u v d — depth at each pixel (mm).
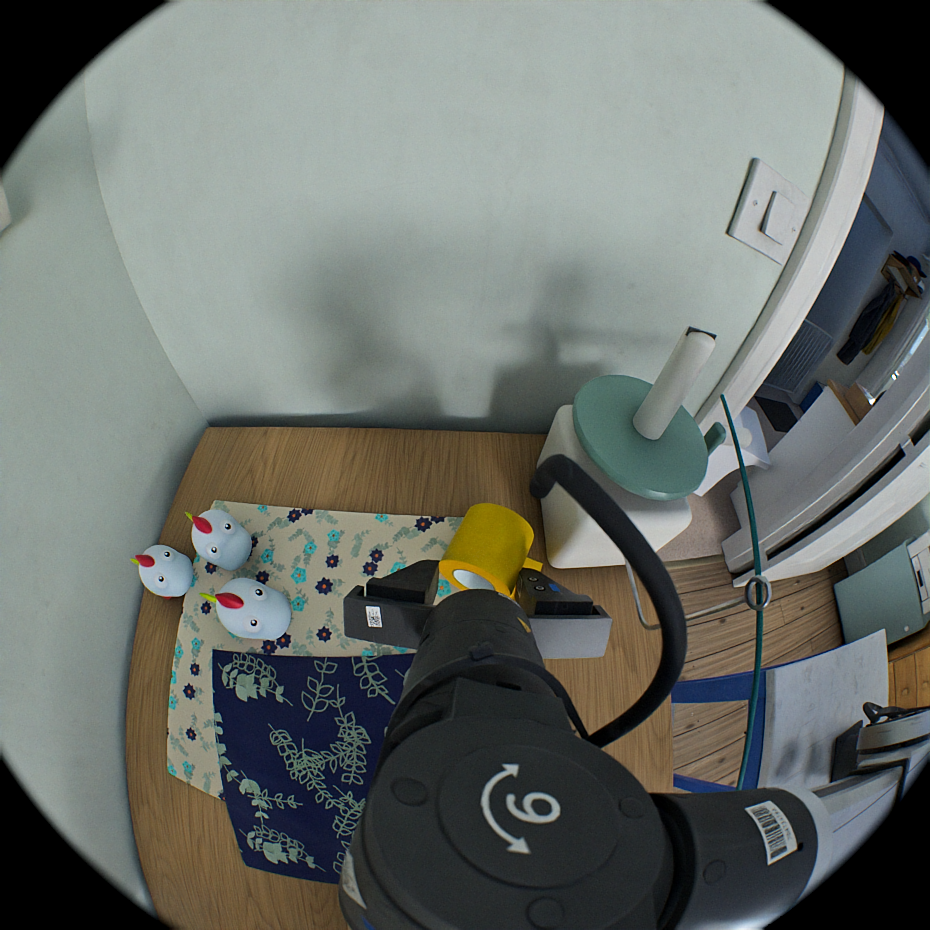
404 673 229
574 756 53
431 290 267
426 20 75
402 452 358
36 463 113
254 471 331
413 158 170
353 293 265
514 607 152
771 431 1804
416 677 97
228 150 133
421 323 295
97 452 193
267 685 205
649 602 274
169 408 309
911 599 445
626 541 64
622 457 199
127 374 227
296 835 126
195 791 125
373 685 220
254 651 222
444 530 306
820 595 1069
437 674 85
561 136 152
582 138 151
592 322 289
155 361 270
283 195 180
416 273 253
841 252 1152
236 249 209
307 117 130
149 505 276
